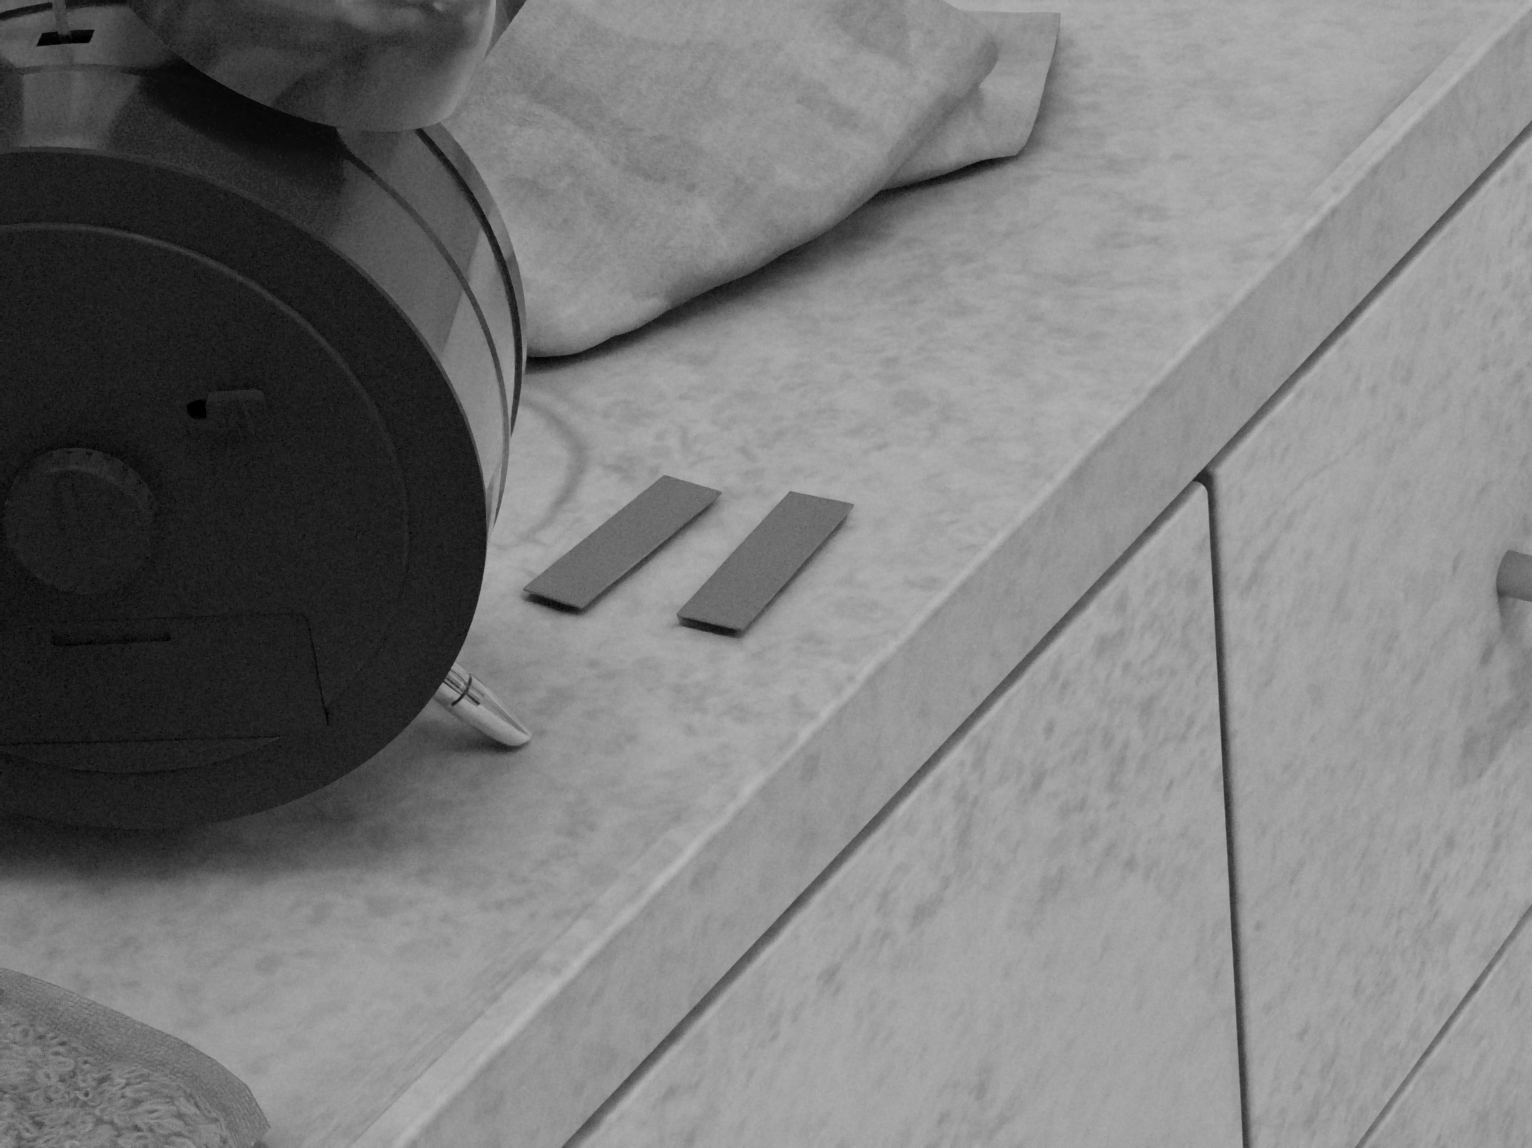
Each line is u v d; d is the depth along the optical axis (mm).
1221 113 796
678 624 664
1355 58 808
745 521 689
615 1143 606
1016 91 794
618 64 770
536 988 585
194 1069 560
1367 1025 842
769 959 634
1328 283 761
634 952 601
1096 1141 744
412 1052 577
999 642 678
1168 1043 762
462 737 644
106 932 612
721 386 730
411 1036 580
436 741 644
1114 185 776
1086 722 710
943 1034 686
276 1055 580
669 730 637
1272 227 752
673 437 717
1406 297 793
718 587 667
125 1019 569
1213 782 758
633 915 599
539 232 757
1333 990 824
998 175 786
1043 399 710
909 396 717
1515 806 891
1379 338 785
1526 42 820
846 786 644
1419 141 785
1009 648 682
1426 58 804
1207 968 771
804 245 773
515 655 663
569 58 770
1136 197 770
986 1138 707
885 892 661
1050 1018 719
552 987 586
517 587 681
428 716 651
